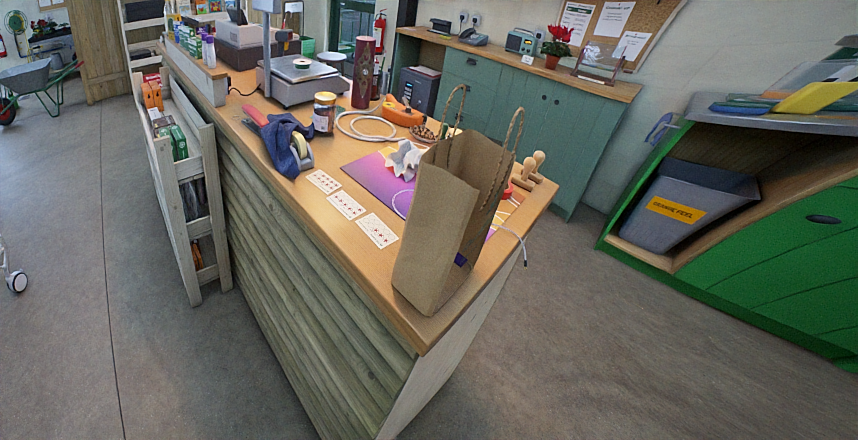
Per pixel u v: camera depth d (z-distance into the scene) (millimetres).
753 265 1222
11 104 3328
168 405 1105
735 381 1105
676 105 1556
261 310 1291
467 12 2661
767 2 1343
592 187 1997
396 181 745
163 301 1520
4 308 1380
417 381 630
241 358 1289
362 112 1090
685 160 1564
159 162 1110
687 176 1521
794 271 1174
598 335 1226
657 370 1107
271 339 1262
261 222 1040
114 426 1013
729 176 1432
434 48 3078
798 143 1358
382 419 607
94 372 1181
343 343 694
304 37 5022
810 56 1315
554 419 978
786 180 1240
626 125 1749
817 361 1204
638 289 1417
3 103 3318
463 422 1014
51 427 976
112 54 3821
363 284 528
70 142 2998
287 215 836
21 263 1649
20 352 1202
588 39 1830
